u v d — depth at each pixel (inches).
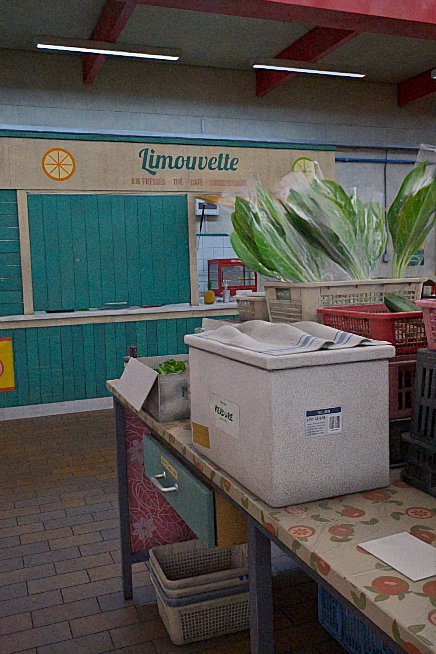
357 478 43.27
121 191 223.09
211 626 83.21
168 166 228.18
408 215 60.09
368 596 29.99
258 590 45.19
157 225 228.92
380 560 33.50
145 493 96.44
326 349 42.65
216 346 47.98
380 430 43.71
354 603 31.11
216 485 51.77
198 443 54.25
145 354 230.57
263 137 328.21
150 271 229.19
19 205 210.94
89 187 218.47
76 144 215.83
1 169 207.64
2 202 209.86
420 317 49.77
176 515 98.51
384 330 48.95
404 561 33.12
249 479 44.27
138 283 227.88
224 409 47.92
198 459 53.22
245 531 53.37
